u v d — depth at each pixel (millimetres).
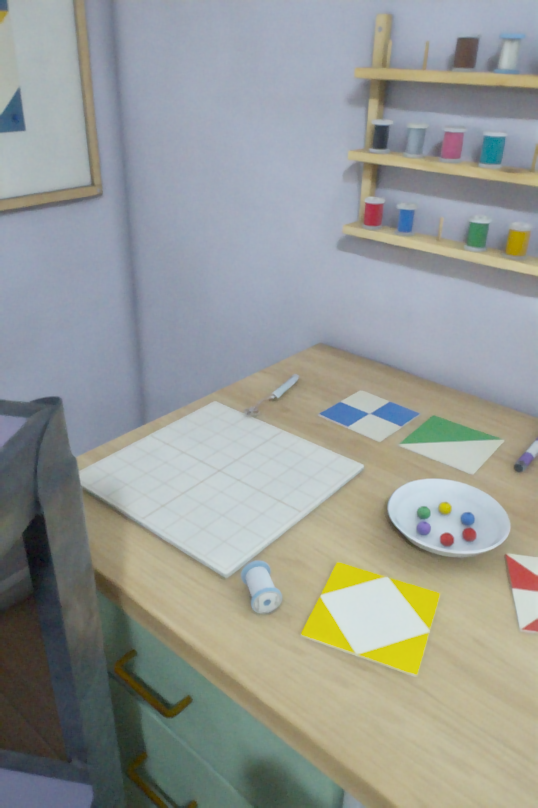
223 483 860
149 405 1781
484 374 1086
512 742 556
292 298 1306
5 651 1553
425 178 1035
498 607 690
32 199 1342
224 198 1333
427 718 574
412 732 562
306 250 1241
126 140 1468
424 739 557
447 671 618
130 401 1766
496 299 1027
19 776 605
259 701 593
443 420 1026
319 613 674
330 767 553
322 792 619
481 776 530
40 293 1455
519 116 912
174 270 1515
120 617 784
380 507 835
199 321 1520
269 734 647
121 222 1553
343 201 1149
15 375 1476
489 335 1056
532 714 580
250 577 687
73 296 1521
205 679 696
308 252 1240
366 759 540
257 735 663
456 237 1035
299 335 1329
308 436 983
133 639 782
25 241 1387
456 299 1072
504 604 694
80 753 606
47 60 1279
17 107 1264
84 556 469
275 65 1144
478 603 694
